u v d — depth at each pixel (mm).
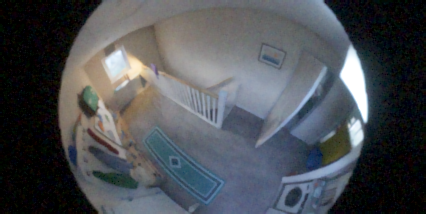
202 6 974
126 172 782
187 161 1703
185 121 2329
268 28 964
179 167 1609
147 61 2788
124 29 826
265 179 1399
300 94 791
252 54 1476
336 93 641
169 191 1257
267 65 1445
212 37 1643
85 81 692
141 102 2771
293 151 1697
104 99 1758
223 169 1616
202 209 1067
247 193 1258
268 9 612
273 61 1314
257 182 1384
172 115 2442
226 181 1452
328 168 357
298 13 284
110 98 1988
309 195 403
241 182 1423
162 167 1567
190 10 1225
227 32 1409
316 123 1306
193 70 2702
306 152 1590
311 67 597
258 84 1835
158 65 3318
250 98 2216
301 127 1688
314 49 653
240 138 2043
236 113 2498
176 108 2600
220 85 2517
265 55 1333
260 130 2156
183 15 1460
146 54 2592
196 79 2917
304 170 1287
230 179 1479
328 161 927
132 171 1037
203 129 2195
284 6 315
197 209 1061
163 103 2727
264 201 1073
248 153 1809
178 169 1580
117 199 256
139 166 1078
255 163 1655
